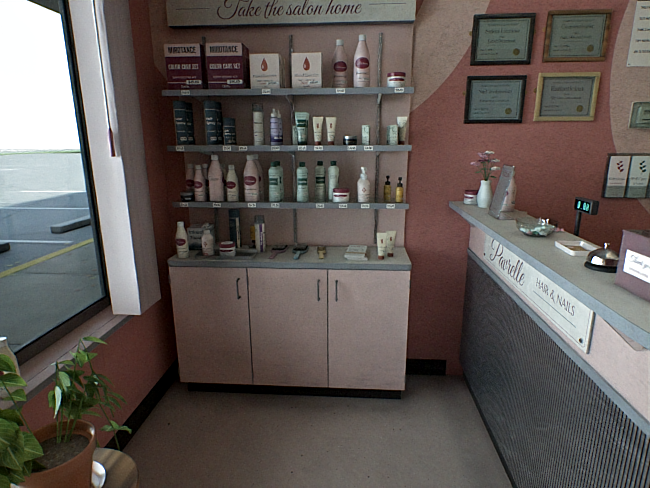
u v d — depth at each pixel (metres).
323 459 1.820
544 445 1.338
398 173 2.185
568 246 1.266
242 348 2.154
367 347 2.102
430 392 2.297
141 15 2.019
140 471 1.759
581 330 1.120
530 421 1.447
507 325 1.675
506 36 1.997
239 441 1.931
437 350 2.437
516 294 1.586
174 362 2.437
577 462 1.141
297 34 2.054
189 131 2.108
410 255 2.307
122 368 1.893
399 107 2.104
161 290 2.267
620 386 0.968
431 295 2.356
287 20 1.987
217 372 2.200
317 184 2.129
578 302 1.137
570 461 1.176
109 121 1.576
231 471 1.757
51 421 1.450
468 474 1.736
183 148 2.008
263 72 1.927
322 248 2.232
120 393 1.879
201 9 2.002
